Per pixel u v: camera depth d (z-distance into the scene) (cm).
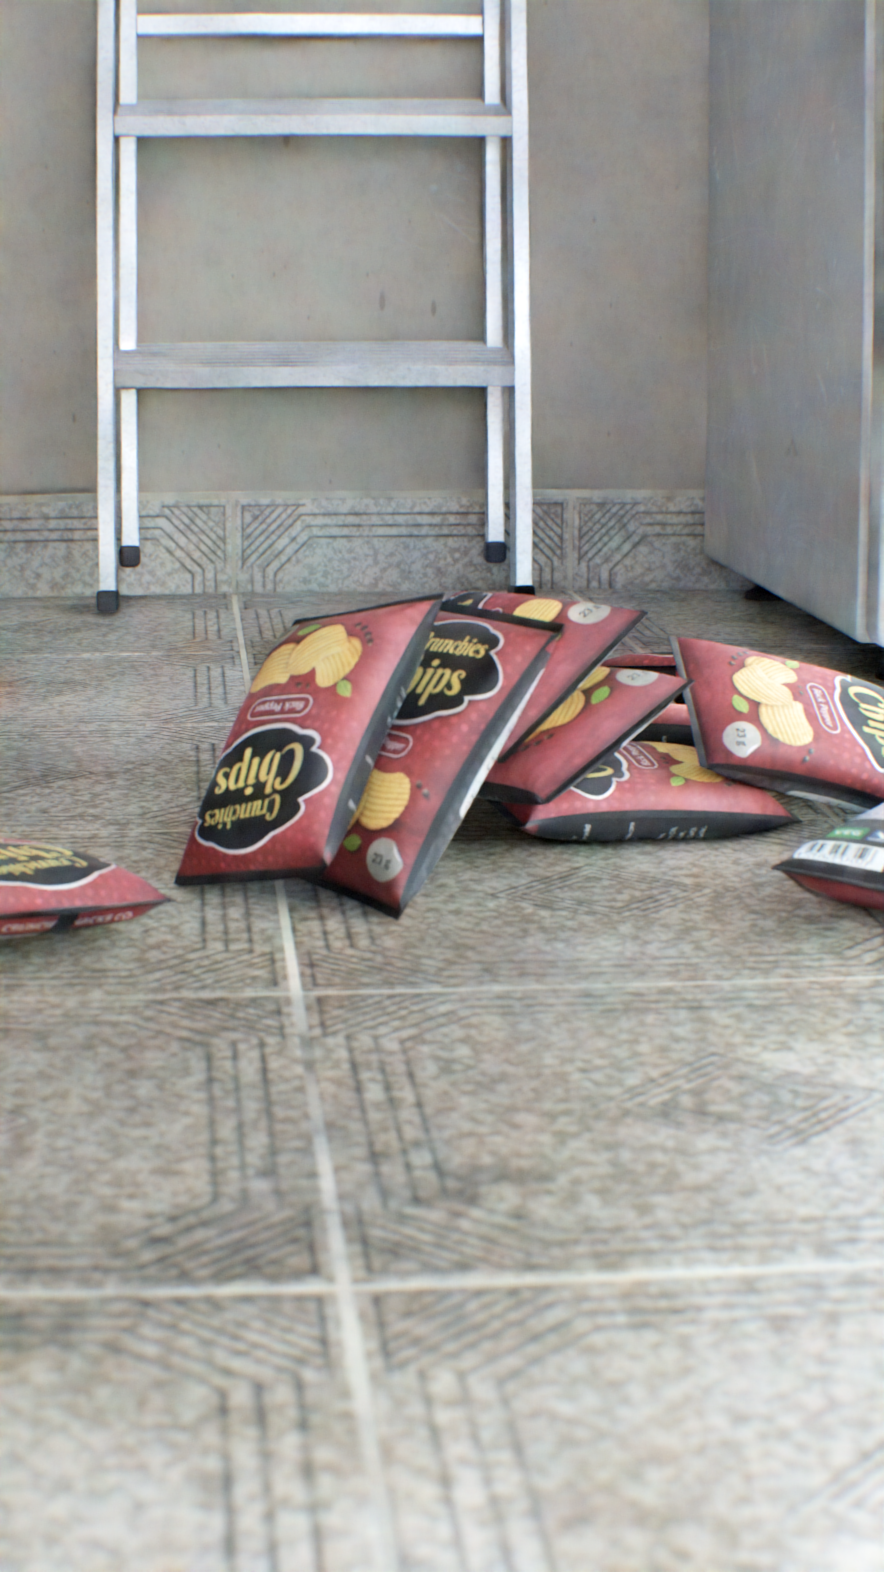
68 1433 68.1
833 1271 79.6
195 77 234.5
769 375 216.3
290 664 130.3
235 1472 66.0
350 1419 69.3
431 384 228.0
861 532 188.4
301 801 123.4
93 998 109.9
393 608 128.7
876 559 183.8
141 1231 83.1
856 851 122.0
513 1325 75.7
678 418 245.7
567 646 131.8
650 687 134.6
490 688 125.0
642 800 137.1
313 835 122.4
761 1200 86.0
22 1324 75.4
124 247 229.4
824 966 115.0
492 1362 73.1
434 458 244.4
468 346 233.5
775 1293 78.0
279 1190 87.0
